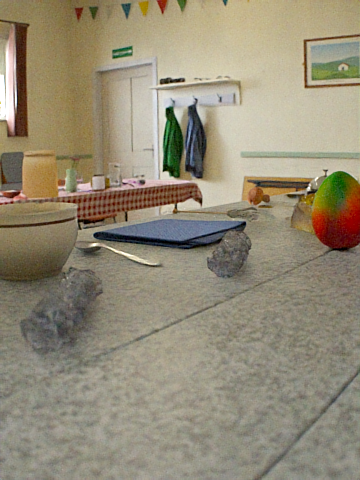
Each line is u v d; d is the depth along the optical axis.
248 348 0.285
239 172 5.266
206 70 5.291
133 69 5.966
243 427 0.201
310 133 4.740
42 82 6.122
